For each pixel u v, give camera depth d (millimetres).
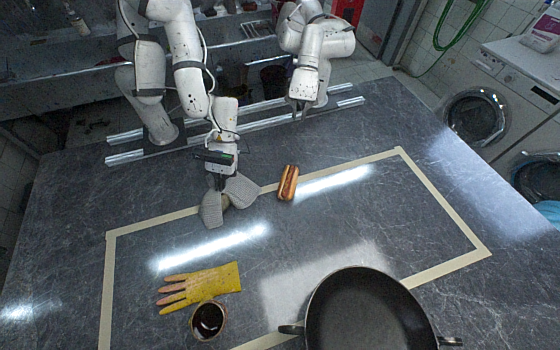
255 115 1133
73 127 1752
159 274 725
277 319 657
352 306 612
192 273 708
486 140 1614
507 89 1492
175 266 738
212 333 623
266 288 702
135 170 949
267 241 783
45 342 628
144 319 658
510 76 1440
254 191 881
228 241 783
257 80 2404
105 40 1590
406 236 792
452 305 677
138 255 758
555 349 619
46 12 1458
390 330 581
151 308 673
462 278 717
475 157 985
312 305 568
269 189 897
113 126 1758
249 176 932
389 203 863
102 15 1562
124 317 661
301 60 779
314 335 555
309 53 768
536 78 1348
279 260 748
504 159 1603
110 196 881
